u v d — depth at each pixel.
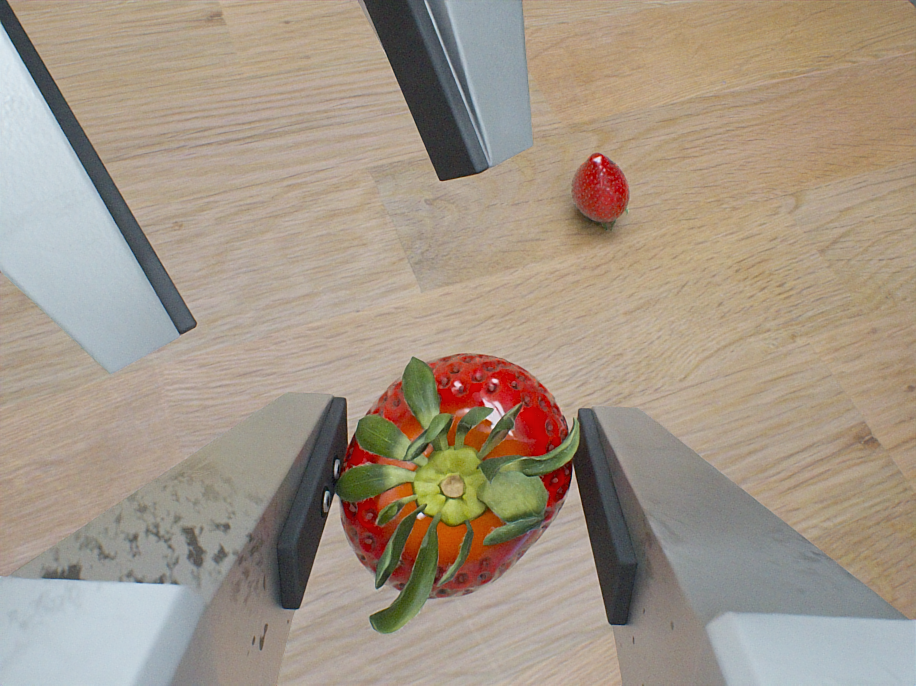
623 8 0.499
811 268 0.397
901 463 0.341
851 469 0.336
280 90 0.420
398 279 0.361
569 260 0.380
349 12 0.463
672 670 0.059
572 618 0.288
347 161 0.398
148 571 0.057
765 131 0.450
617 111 0.444
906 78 0.495
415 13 0.074
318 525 0.084
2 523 0.281
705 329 0.367
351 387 0.328
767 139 0.447
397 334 0.345
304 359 0.333
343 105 0.419
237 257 0.357
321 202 0.381
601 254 0.385
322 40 0.446
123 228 0.061
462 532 0.086
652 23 0.494
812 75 0.485
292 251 0.363
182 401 0.315
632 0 0.505
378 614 0.078
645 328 0.363
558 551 0.301
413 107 0.084
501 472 0.084
